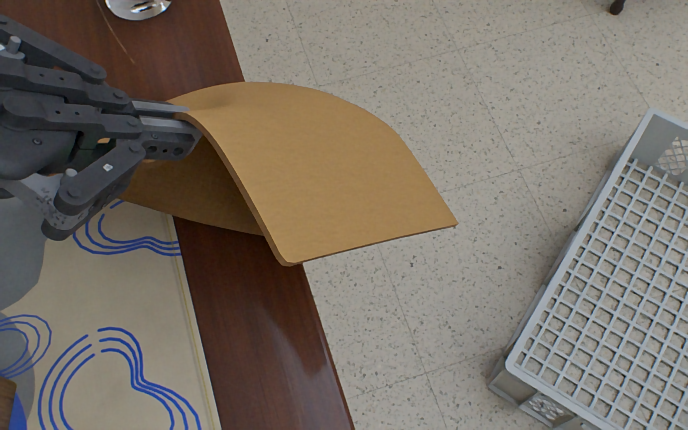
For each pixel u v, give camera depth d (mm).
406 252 1270
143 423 408
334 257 1266
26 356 427
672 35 1504
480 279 1244
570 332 1197
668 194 1322
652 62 1470
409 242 1279
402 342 1191
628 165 1345
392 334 1198
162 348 429
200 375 421
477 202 1317
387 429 1124
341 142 424
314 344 431
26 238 465
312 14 1540
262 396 416
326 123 431
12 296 445
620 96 1429
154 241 463
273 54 1488
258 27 1524
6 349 429
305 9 1547
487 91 1438
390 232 396
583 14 1534
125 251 460
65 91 304
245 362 426
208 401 414
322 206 357
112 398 415
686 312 1212
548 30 1513
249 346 431
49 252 460
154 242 463
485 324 1205
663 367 1168
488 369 1168
